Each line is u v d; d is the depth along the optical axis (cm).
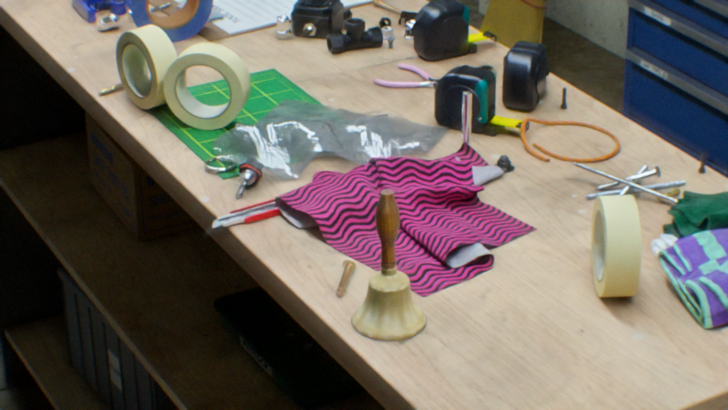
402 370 174.3
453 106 225.8
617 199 184.0
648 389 170.5
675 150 221.8
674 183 211.9
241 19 265.2
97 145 301.2
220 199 209.8
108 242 290.4
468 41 251.1
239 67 224.6
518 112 233.1
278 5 270.7
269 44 256.6
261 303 268.8
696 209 195.5
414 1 273.2
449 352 177.4
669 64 401.2
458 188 205.2
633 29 410.2
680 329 181.0
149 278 279.0
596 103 235.8
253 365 254.9
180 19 258.2
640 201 208.5
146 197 287.5
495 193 210.7
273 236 200.9
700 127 395.3
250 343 253.0
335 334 181.8
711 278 181.4
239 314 267.2
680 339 179.1
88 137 305.7
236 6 270.6
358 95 238.7
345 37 252.4
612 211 182.1
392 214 175.9
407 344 178.9
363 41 253.2
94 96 239.5
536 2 483.3
